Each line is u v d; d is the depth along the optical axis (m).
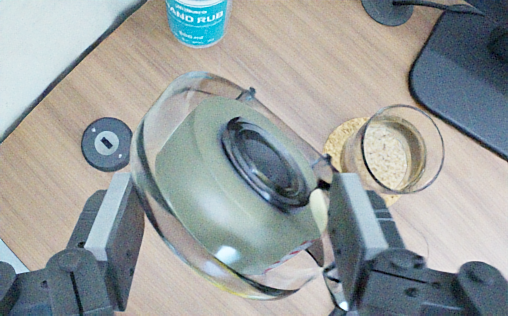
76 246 0.110
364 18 0.517
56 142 0.451
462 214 0.497
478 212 0.501
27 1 0.335
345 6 0.516
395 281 0.096
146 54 0.477
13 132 0.446
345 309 0.164
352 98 0.500
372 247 0.108
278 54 0.496
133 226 0.129
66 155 0.451
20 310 0.091
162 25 0.484
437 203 0.495
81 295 0.089
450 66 0.507
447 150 0.506
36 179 0.443
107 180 0.453
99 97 0.464
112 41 0.474
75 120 0.457
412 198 0.492
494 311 0.088
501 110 0.509
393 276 0.098
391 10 0.523
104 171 0.448
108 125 0.445
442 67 0.506
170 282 0.446
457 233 0.493
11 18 0.333
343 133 0.486
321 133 0.489
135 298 0.439
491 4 0.388
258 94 0.486
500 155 0.515
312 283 0.464
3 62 0.369
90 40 0.481
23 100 0.451
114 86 0.467
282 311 0.456
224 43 0.490
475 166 0.508
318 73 0.499
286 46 0.499
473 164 0.508
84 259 0.099
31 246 0.432
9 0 0.313
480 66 0.514
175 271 0.449
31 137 0.448
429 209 0.493
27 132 0.448
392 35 0.518
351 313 0.447
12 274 0.093
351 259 0.116
